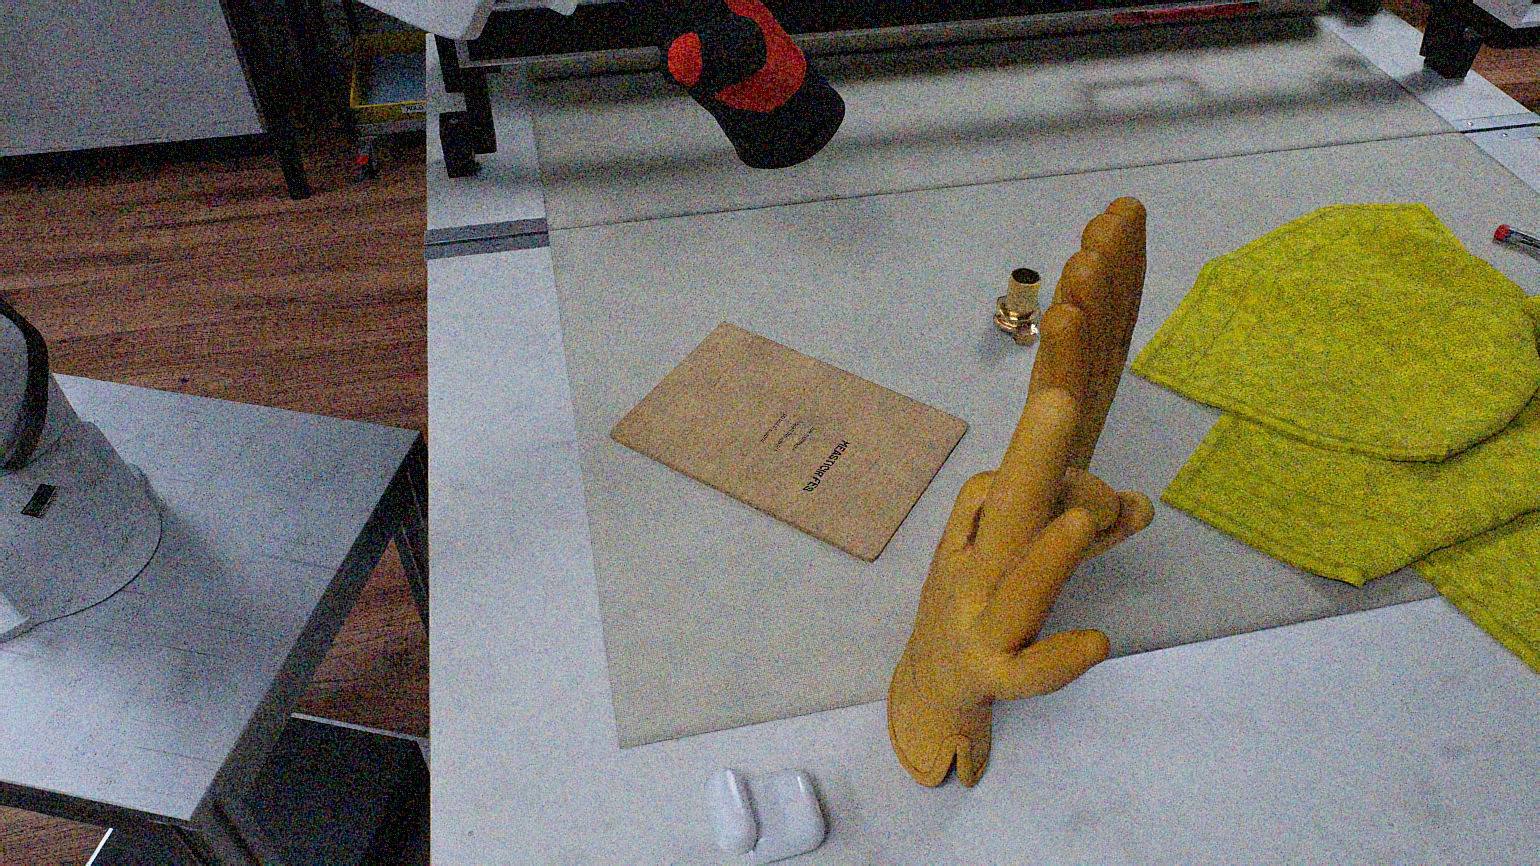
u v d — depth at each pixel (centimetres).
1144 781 60.3
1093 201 100.1
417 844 135.9
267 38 280.9
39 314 229.2
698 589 68.6
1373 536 70.6
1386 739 62.3
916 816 58.6
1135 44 122.2
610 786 59.5
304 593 90.2
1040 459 44.1
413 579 114.3
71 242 247.0
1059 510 49.5
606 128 107.5
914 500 73.6
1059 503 49.4
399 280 239.5
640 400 80.6
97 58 244.3
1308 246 95.0
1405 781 60.5
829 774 60.2
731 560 70.3
